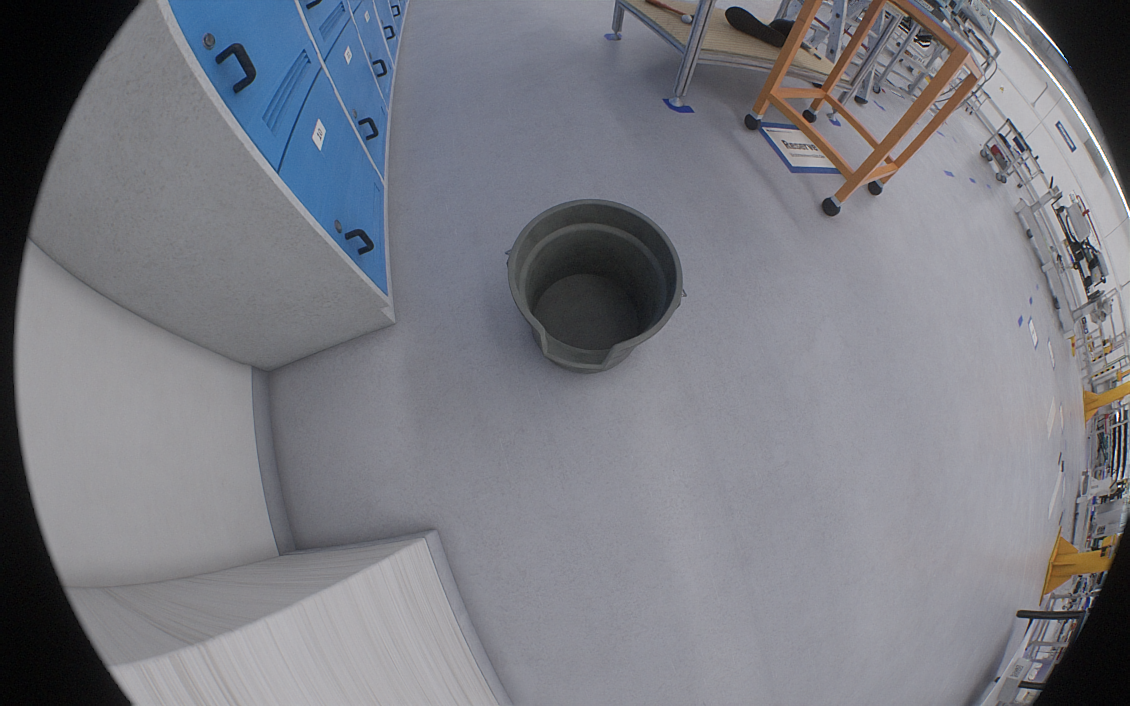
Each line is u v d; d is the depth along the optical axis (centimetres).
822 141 83.9
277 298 50.4
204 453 42.6
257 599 21.1
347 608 29.1
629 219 63.5
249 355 61.4
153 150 11.9
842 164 82.1
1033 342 105.4
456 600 60.3
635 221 63.1
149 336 31.0
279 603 20.9
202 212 25.2
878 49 72.1
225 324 47.4
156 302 29.6
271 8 17.2
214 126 17.2
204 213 25.6
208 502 39.2
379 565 40.9
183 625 8.6
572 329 81.4
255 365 67.3
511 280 56.2
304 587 27.7
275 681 12.4
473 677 48.3
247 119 21.7
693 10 101.3
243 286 42.4
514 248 57.8
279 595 23.6
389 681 27.4
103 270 14.4
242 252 36.2
